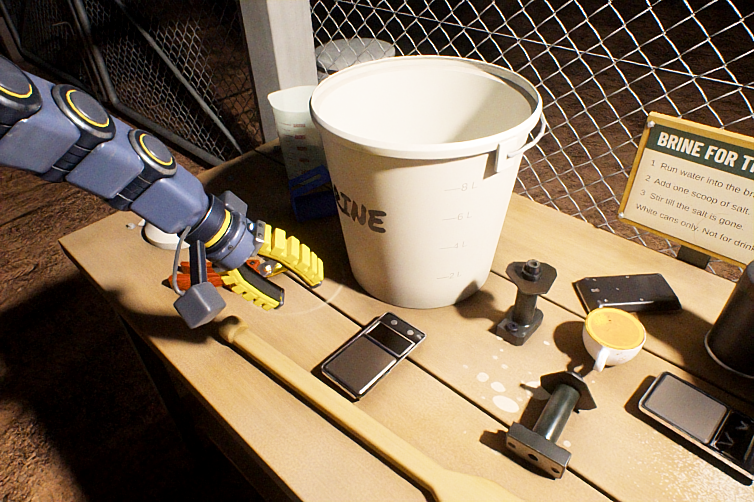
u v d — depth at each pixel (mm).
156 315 680
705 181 647
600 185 2183
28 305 1716
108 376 1471
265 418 552
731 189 630
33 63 3772
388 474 498
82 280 1809
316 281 482
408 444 504
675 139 647
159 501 1179
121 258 778
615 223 1967
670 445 510
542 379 549
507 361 601
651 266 723
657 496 471
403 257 607
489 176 541
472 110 702
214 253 428
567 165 2323
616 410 544
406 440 526
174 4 5076
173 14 4759
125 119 2900
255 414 556
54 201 2232
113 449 1287
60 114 308
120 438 1311
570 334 630
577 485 483
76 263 796
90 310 1687
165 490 1200
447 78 697
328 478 497
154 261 770
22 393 1431
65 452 1285
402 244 592
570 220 816
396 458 493
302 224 832
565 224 808
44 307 1706
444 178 522
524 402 557
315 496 483
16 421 1360
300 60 1534
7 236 2037
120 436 1316
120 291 720
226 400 571
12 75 281
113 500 1184
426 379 585
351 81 671
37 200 2243
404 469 488
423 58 695
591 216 2008
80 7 2521
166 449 1283
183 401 1137
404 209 554
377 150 502
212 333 652
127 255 784
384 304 683
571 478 488
